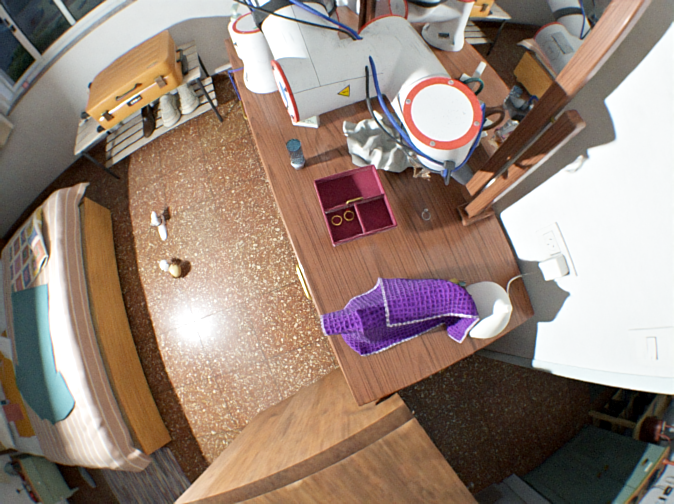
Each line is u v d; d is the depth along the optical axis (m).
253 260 1.442
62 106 1.050
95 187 1.562
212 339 1.365
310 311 1.390
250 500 0.451
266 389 1.315
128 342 1.256
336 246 0.630
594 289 0.391
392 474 0.466
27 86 0.687
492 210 0.628
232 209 1.497
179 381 1.317
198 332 1.371
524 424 1.234
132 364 1.209
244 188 1.520
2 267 0.904
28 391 0.751
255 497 0.454
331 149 0.676
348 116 0.696
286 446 0.605
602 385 1.236
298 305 1.396
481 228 0.634
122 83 0.932
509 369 1.308
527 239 0.568
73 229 1.050
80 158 1.534
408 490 0.455
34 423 0.722
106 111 0.985
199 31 1.219
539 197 0.482
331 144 0.679
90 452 0.714
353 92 0.278
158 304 1.400
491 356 0.930
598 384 1.241
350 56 0.251
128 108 1.068
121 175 1.569
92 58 0.930
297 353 1.351
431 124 0.256
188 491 0.518
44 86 0.812
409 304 0.479
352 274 0.618
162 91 1.102
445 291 0.476
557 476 0.917
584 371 0.442
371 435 0.486
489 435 1.235
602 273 0.363
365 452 0.478
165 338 1.364
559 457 1.061
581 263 0.415
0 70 0.427
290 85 0.250
